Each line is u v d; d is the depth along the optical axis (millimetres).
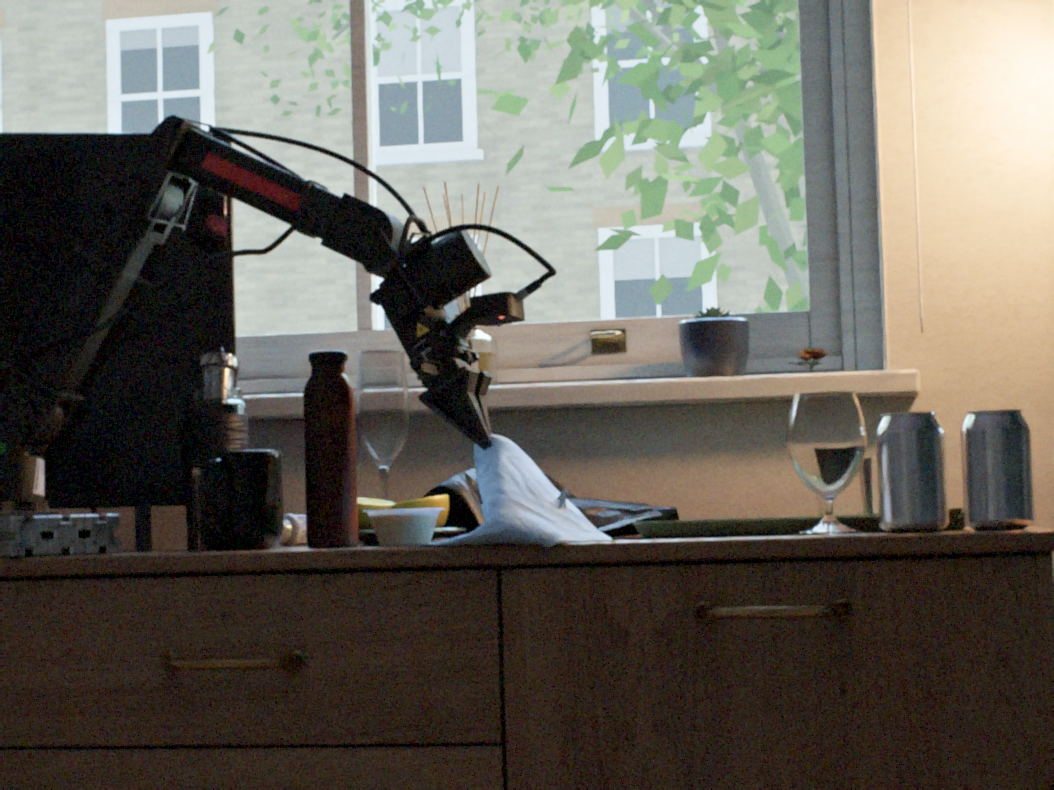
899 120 2418
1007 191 2392
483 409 2133
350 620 2047
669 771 1984
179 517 2550
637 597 1998
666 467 2447
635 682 1994
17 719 2104
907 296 2407
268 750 2055
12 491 2211
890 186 2416
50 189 2393
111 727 2085
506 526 2006
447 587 2031
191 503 2319
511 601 2019
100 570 2089
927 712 1944
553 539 2003
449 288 2141
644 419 2454
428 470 2497
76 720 2092
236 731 2062
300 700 2052
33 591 2107
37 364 2217
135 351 2400
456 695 2025
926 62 2416
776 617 1930
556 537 2005
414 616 2036
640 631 1996
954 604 1945
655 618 1994
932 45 2415
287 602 2059
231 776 2061
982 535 1938
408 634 2036
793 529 2088
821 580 1968
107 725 2086
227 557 2066
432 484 2496
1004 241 2390
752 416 2432
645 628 1995
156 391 2402
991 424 1973
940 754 1940
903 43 2421
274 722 2056
